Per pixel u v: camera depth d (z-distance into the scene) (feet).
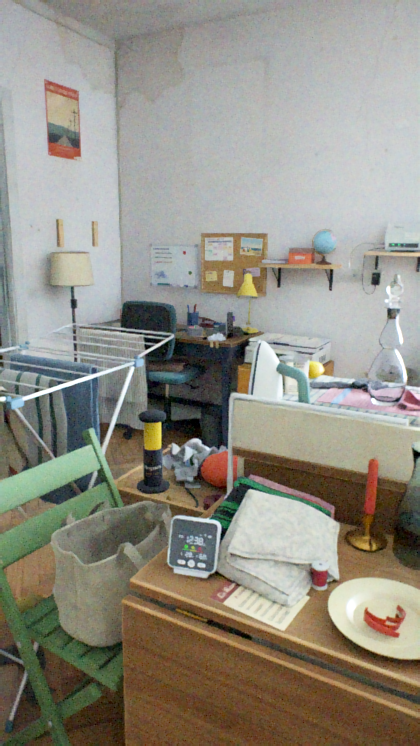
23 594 6.840
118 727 5.000
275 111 10.757
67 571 3.759
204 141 11.591
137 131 12.300
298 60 10.356
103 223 12.503
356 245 10.554
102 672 3.707
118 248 13.101
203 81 11.328
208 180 11.731
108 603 3.708
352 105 10.071
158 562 3.361
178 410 13.311
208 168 11.674
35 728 4.206
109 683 3.684
